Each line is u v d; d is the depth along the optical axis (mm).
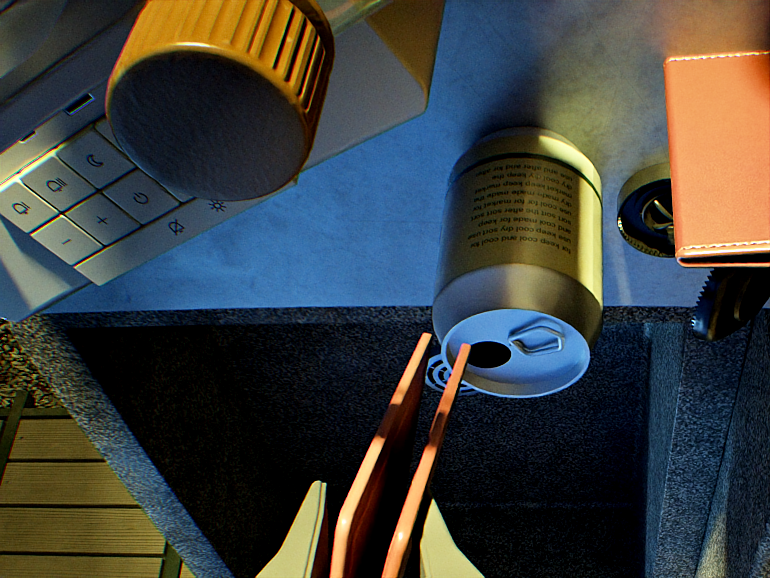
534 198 374
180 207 333
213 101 131
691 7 355
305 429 993
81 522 1822
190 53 124
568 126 403
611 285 492
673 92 364
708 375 666
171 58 124
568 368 393
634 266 480
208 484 849
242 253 456
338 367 905
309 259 463
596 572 1115
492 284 355
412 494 195
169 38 124
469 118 396
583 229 382
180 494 787
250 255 458
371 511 210
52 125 298
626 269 482
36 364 615
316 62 141
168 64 125
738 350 643
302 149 141
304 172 415
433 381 932
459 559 186
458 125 399
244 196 148
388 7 289
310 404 955
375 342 876
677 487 796
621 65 377
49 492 1848
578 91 387
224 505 890
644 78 383
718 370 661
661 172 420
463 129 401
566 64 375
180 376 780
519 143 388
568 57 373
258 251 456
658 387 830
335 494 1111
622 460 1072
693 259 327
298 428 991
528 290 356
